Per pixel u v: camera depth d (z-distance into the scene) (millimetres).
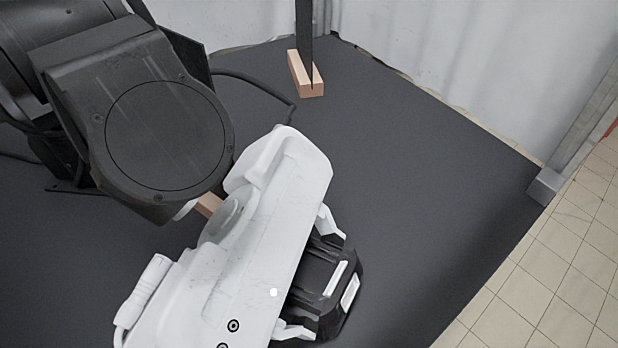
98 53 109
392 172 452
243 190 231
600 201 1530
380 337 297
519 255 1251
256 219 225
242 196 223
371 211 401
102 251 313
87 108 105
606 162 1768
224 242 195
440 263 362
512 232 404
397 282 339
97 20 148
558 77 434
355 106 551
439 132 530
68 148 313
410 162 471
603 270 1241
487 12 462
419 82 623
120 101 113
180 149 128
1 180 352
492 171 480
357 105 553
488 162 494
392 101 575
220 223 209
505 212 427
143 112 119
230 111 502
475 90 557
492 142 531
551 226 1377
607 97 359
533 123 498
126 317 152
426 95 605
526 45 443
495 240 393
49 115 143
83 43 120
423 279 345
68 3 140
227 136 144
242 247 210
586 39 383
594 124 384
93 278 292
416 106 574
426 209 414
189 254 191
